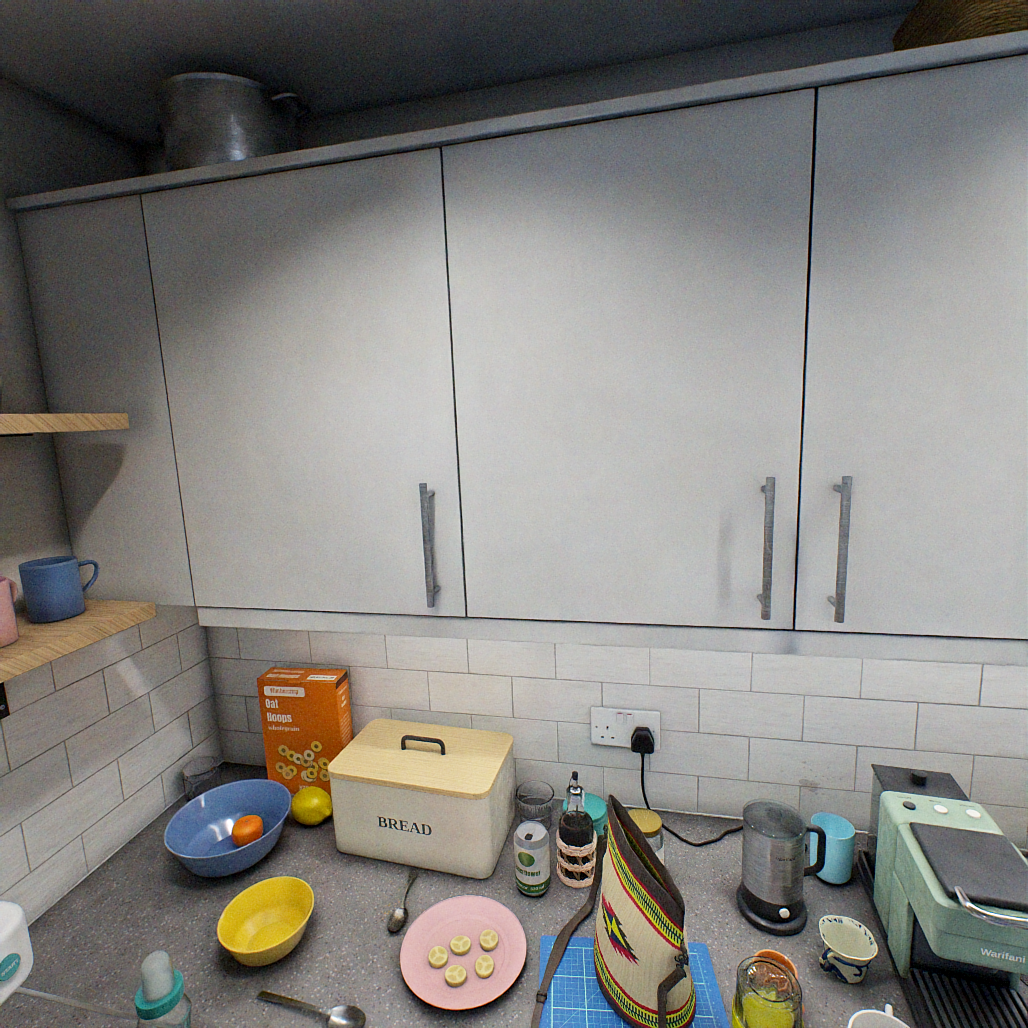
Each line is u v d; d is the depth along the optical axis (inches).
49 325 41.82
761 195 30.23
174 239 38.32
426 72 41.84
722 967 36.01
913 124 28.26
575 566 35.84
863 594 32.34
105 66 39.57
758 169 30.06
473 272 34.25
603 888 35.97
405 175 34.21
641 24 37.63
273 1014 34.32
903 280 29.43
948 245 28.75
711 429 32.71
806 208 29.86
